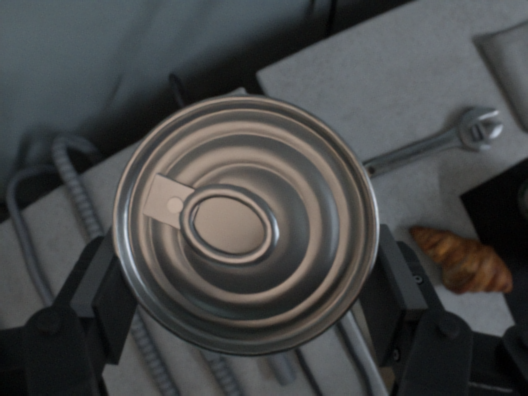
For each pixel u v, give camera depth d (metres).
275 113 0.089
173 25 0.527
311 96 0.496
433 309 0.085
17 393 0.067
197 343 0.094
